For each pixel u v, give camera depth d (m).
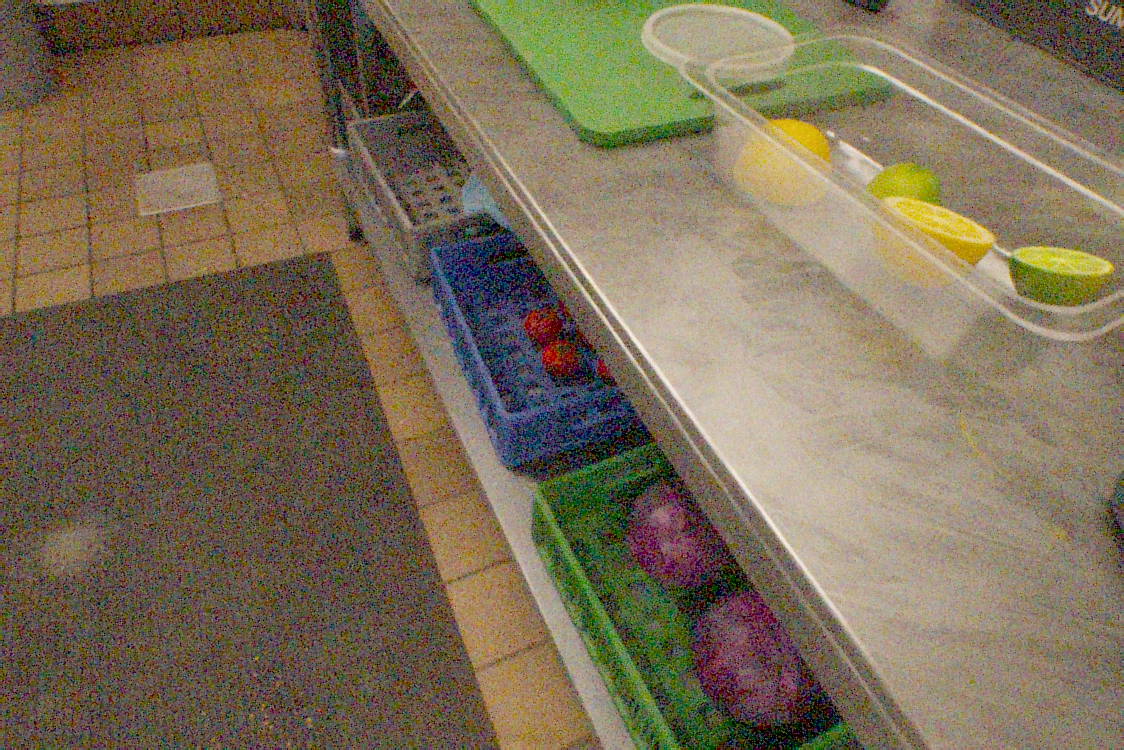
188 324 1.596
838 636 0.267
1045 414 0.340
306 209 1.913
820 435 0.323
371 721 1.065
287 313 1.637
